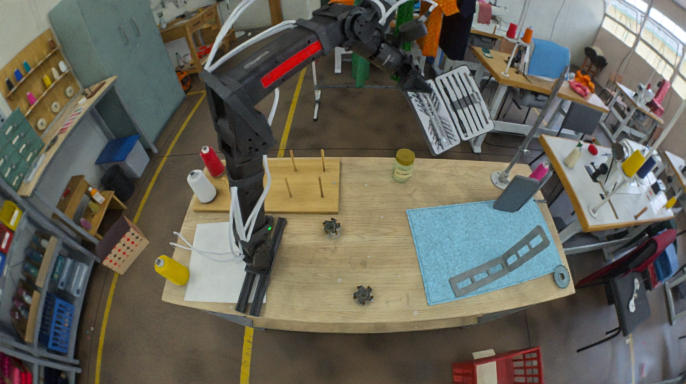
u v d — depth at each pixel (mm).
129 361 1011
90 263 1276
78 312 1052
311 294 583
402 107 2304
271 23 3958
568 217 1564
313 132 2101
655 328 816
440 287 578
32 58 670
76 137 1398
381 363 1120
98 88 1232
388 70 453
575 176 852
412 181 774
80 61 1140
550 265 584
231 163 368
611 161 762
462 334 1176
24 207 688
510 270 575
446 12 1280
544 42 1218
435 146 496
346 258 635
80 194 1299
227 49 3308
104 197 1443
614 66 2786
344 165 815
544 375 948
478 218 687
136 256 1432
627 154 629
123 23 1315
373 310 558
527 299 540
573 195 803
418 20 386
